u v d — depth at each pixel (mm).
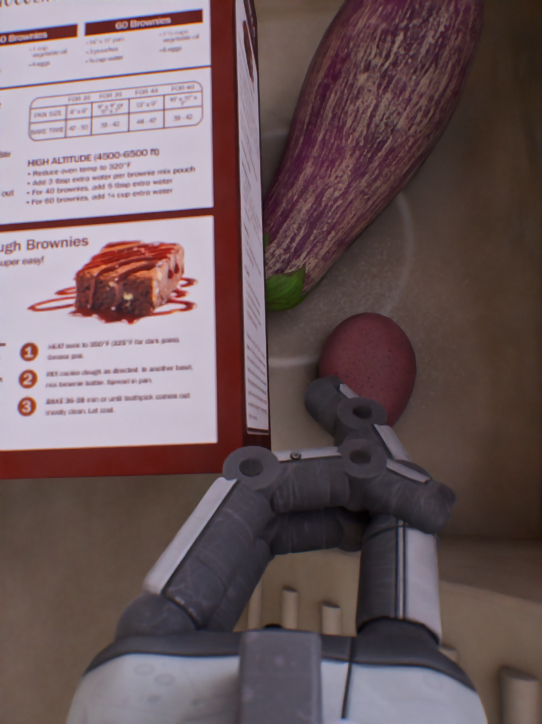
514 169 357
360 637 120
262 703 83
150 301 208
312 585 273
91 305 210
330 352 303
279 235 311
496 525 322
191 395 200
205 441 197
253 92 293
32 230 218
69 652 342
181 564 130
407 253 357
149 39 227
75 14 233
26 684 342
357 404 195
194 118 219
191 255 209
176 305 207
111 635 341
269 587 299
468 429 334
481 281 347
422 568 141
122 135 221
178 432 198
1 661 347
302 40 393
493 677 194
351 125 289
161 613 120
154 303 208
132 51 227
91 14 232
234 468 155
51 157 223
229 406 198
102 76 227
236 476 153
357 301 356
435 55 275
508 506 323
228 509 143
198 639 115
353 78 284
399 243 359
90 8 233
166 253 210
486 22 377
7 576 356
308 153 305
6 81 232
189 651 110
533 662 184
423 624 131
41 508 360
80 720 106
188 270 208
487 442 331
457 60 281
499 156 360
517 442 329
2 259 218
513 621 191
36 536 357
